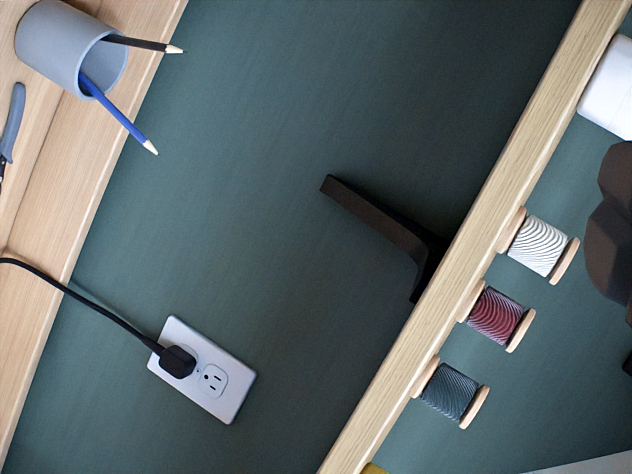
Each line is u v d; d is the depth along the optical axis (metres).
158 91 0.730
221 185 0.716
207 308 0.735
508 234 0.492
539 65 0.602
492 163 0.625
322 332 0.695
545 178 0.611
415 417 0.672
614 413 0.609
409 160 0.650
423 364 0.450
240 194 0.710
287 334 0.708
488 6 0.611
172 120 0.727
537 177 0.529
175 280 0.745
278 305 0.708
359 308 0.680
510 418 0.642
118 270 0.768
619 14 0.388
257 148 0.699
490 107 0.620
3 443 0.819
